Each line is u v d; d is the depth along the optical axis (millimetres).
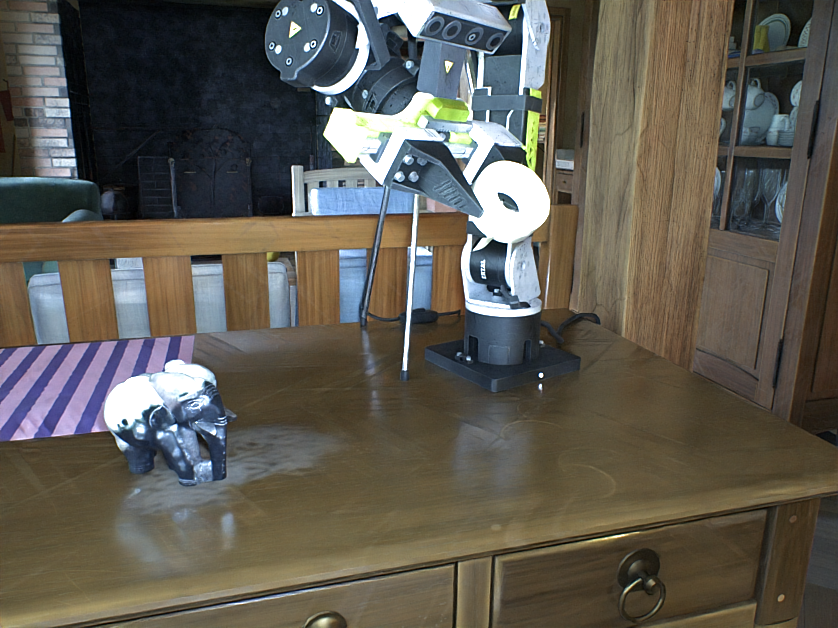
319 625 504
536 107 746
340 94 548
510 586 551
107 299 1208
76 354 870
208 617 481
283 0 489
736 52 2341
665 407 721
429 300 1412
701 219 1233
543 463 596
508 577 548
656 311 1252
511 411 707
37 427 657
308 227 1258
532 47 731
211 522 502
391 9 511
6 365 828
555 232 1395
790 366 2062
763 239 2135
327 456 606
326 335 964
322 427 665
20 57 4400
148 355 869
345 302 1359
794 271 2025
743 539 613
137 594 427
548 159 5698
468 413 701
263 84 5601
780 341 2082
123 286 1234
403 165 451
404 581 520
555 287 1436
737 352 2280
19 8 4332
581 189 3197
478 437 646
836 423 2149
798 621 1502
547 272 1422
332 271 1309
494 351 801
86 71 5219
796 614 654
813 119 1912
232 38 5443
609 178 1252
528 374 782
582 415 699
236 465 587
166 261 1215
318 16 469
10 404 711
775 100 2558
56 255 1152
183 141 5502
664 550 589
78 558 459
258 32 5487
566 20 5357
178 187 5578
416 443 632
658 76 1141
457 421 681
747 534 613
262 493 543
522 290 792
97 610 417
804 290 1994
